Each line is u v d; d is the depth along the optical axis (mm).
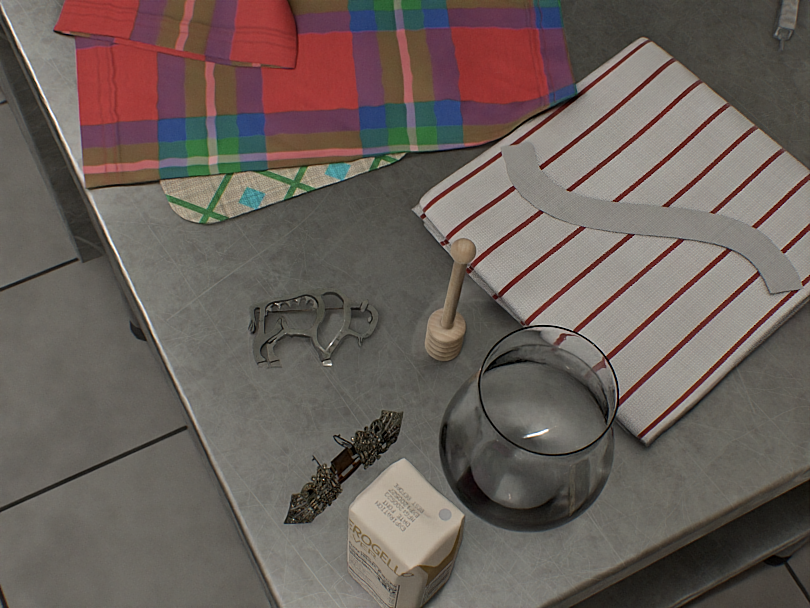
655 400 628
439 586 564
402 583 512
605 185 693
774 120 733
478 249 658
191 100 708
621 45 752
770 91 743
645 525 611
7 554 1478
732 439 636
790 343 664
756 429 639
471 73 723
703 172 699
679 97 719
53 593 1460
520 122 706
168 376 639
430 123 711
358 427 625
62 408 1569
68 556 1482
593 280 661
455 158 706
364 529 500
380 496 503
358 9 743
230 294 656
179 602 1465
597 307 652
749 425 640
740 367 655
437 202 668
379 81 718
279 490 607
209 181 686
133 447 1551
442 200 669
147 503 1519
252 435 620
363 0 747
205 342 642
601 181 694
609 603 1195
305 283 662
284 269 665
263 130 701
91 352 1608
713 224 683
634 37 756
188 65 719
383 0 748
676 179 697
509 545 602
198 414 623
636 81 722
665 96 719
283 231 676
